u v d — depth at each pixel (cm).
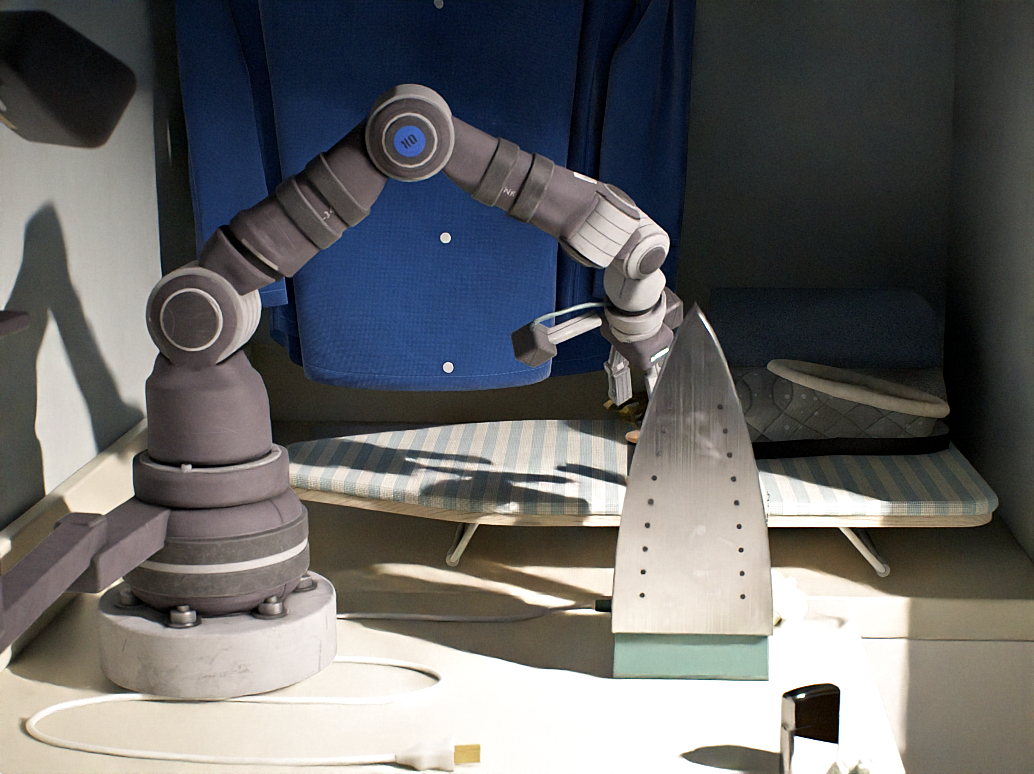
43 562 102.8
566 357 171.9
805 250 198.9
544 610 135.9
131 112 162.8
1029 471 153.6
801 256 199.0
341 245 167.0
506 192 119.7
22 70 85.0
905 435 155.9
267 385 204.5
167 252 175.4
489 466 153.8
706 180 198.1
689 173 198.1
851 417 155.6
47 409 140.8
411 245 167.9
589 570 149.2
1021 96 157.8
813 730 107.5
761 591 121.1
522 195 119.6
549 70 162.6
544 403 202.6
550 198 119.9
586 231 120.5
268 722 117.3
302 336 170.3
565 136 163.6
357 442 162.9
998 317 168.0
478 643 131.9
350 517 165.6
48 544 106.0
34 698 121.6
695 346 118.0
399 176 118.2
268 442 124.1
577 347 171.6
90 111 87.4
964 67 187.2
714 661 123.4
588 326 130.5
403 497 146.4
